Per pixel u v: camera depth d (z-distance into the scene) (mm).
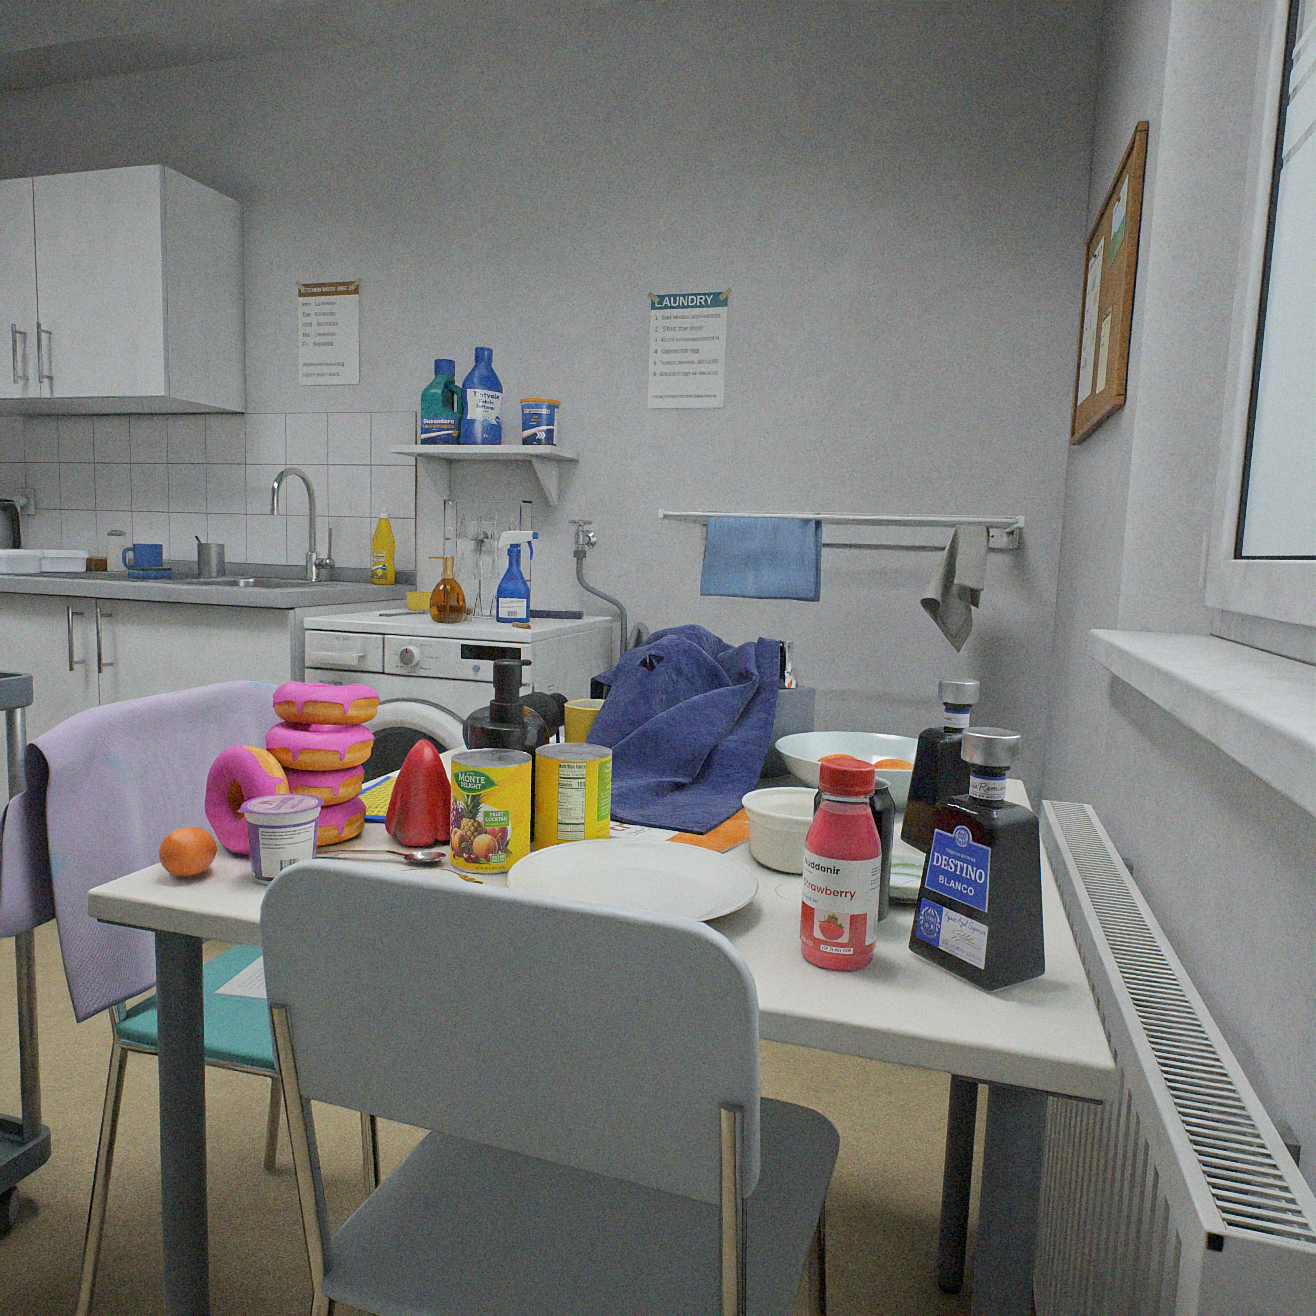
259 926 710
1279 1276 527
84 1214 1485
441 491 2785
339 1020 703
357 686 985
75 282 2757
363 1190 1561
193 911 790
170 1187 869
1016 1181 645
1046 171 2291
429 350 2812
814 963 719
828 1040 641
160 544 2929
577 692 2449
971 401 2390
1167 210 1446
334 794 950
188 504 3106
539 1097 658
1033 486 2367
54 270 2774
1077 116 2261
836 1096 1876
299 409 2960
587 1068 638
